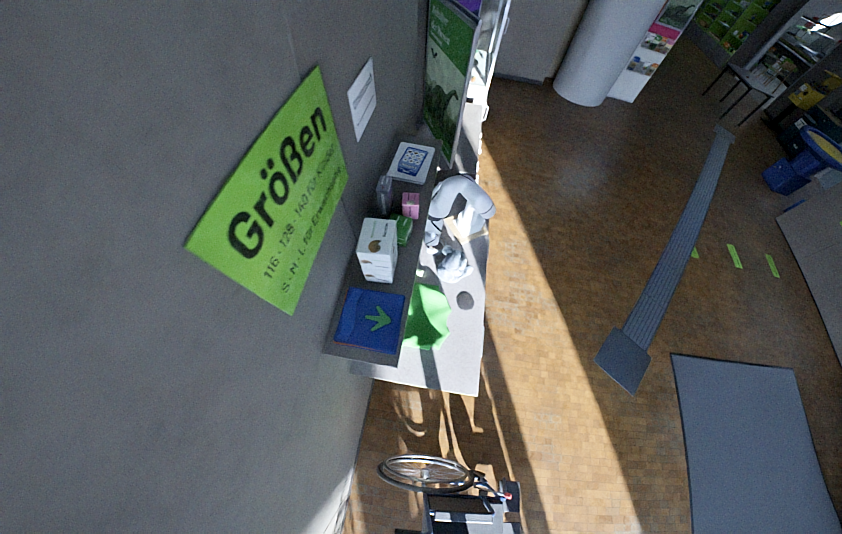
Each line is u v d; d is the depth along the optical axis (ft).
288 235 1.525
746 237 9.360
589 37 10.248
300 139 1.449
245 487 1.414
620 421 6.124
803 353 7.155
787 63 15.541
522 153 10.420
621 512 5.205
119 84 0.532
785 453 5.707
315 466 2.726
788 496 5.197
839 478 5.381
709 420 6.148
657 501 5.299
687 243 8.905
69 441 0.509
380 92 2.808
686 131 12.568
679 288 8.004
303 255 1.756
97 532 0.557
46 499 0.445
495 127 11.103
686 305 7.733
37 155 0.395
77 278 0.531
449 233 4.835
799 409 6.275
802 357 7.087
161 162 0.717
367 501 5.146
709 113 14.005
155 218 0.736
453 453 5.673
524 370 6.598
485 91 7.165
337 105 1.860
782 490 5.272
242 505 1.388
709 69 17.979
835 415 6.200
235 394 1.266
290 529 2.168
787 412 6.237
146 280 0.737
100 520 0.571
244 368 1.321
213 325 1.064
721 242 9.095
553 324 7.205
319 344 2.374
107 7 0.435
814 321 7.766
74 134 0.461
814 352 7.188
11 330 0.388
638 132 11.949
